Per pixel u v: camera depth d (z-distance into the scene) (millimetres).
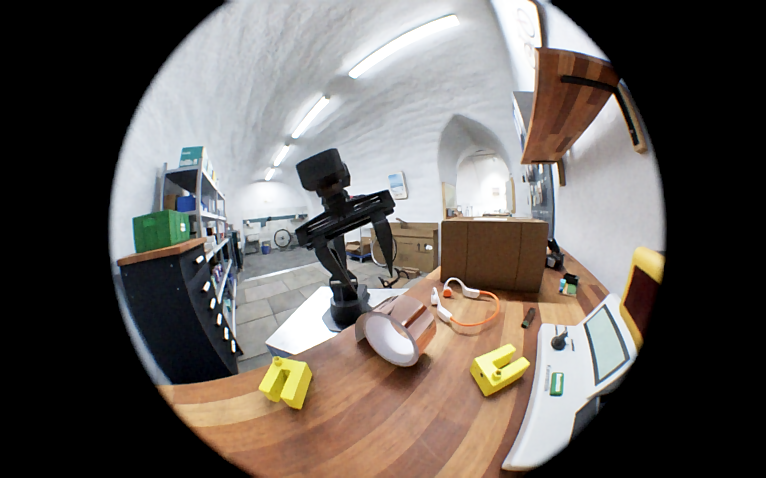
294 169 4179
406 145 2468
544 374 68
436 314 292
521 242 296
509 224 312
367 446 54
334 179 169
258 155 2611
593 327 58
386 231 211
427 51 868
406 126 2111
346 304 506
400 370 166
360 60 1009
